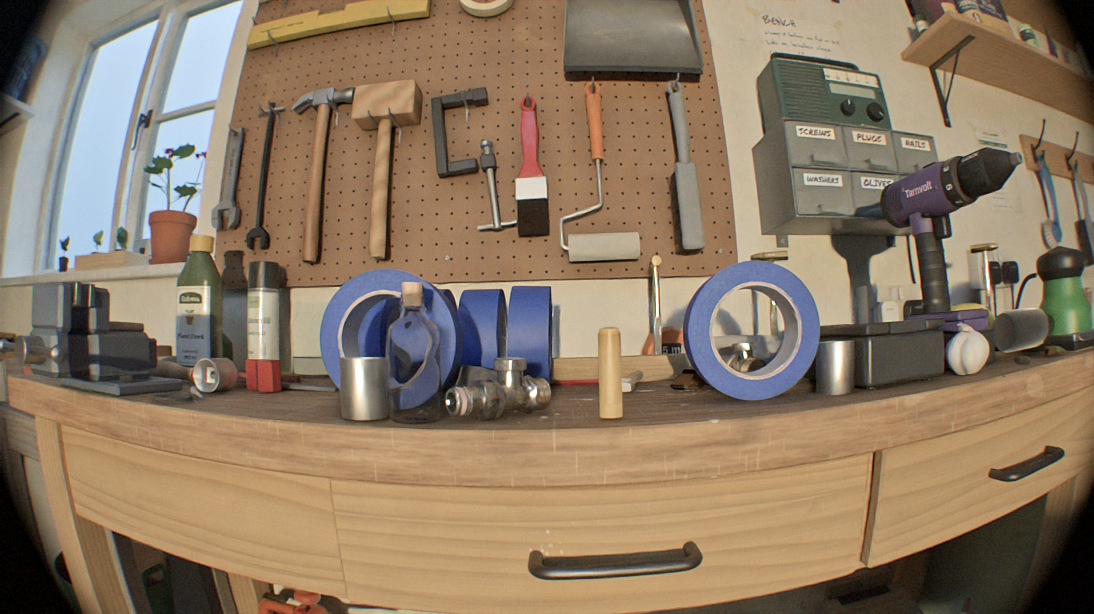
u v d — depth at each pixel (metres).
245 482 0.368
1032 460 0.334
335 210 0.858
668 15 0.847
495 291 0.596
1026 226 0.861
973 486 0.335
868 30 0.910
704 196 0.850
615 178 0.855
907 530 0.334
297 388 0.545
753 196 0.874
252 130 0.879
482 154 0.863
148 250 1.091
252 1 0.943
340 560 0.344
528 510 0.345
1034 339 0.391
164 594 0.651
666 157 0.857
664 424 0.333
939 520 0.333
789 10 0.915
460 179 0.859
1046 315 0.409
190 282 0.659
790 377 0.408
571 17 0.847
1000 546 0.556
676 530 0.341
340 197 0.860
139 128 1.090
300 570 0.360
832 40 0.903
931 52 0.833
